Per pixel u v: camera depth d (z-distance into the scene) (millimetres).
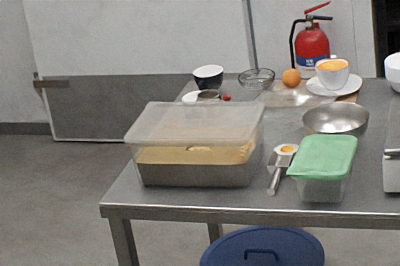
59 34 3842
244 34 3565
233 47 3608
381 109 2139
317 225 1769
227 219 1832
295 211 1771
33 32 3880
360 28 3490
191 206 1850
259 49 3675
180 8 3600
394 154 1709
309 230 3127
